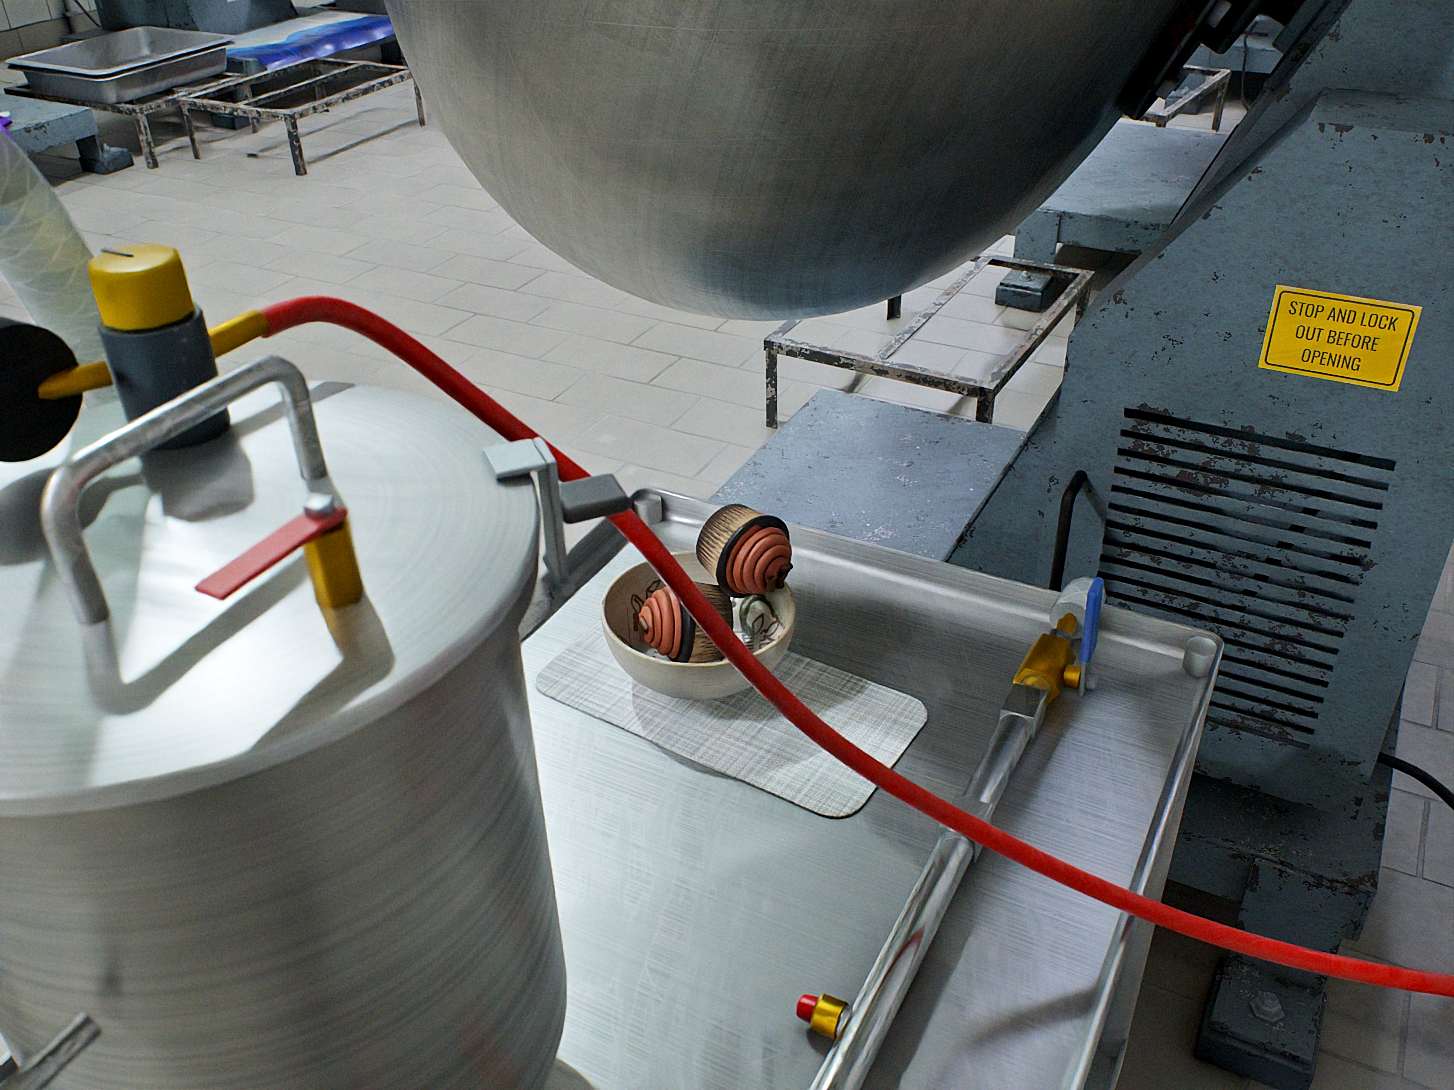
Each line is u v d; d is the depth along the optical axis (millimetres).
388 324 585
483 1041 514
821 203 1069
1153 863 765
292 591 421
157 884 393
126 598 417
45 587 424
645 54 941
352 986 447
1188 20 1148
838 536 1054
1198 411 1149
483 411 613
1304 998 1354
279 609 413
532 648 977
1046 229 2993
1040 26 955
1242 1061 1327
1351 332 1054
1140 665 947
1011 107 1025
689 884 780
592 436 2532
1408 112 1007
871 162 1028
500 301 3112
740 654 661
